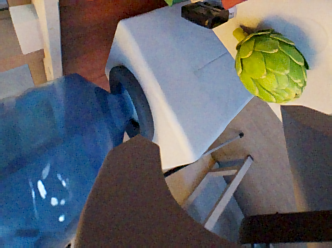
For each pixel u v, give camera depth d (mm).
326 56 273
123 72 453
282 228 52
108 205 57
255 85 254
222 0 257
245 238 54
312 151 81
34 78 975
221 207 1278
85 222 54
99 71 867
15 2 587
